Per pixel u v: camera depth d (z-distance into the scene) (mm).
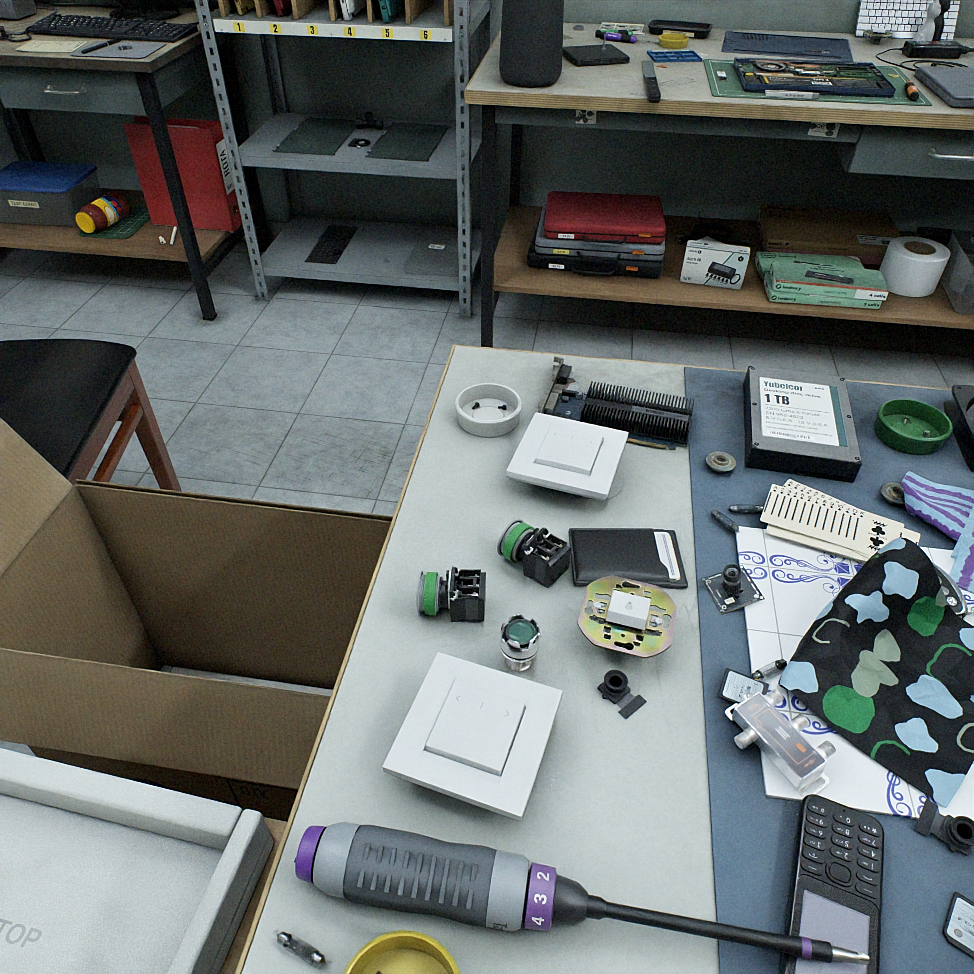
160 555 1215
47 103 2072
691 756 537
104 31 2085
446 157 2239
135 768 1085
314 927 457
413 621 623
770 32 2152
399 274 2448
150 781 1108
